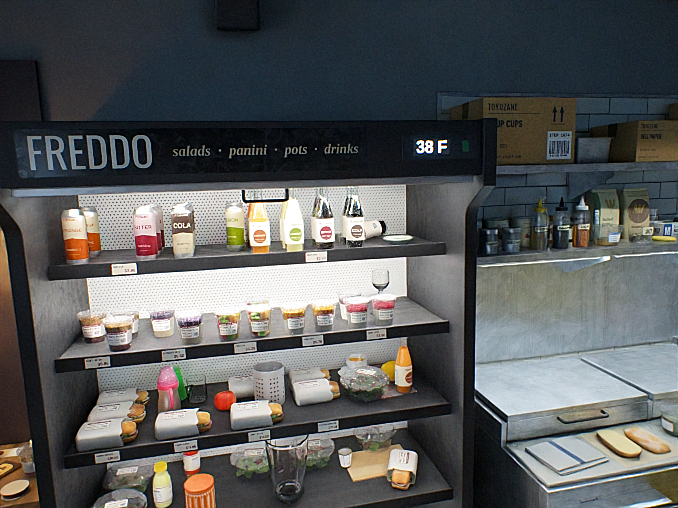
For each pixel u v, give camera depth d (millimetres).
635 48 2155
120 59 1709
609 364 2089
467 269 1457
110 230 1696
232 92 1806
